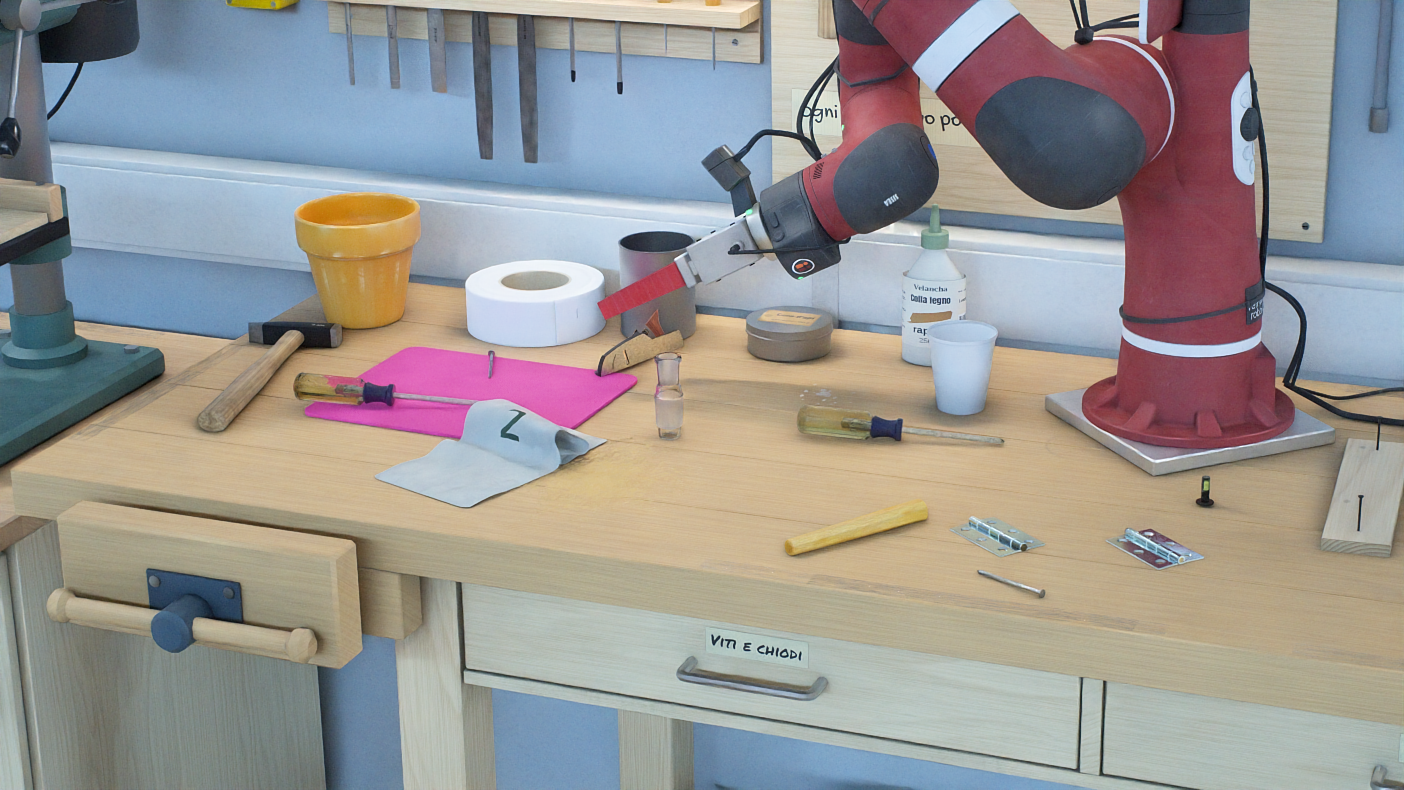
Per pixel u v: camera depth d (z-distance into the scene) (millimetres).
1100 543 2402
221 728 3218
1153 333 2592
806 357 2884
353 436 2693
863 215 2691
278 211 3245
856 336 2962
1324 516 2451
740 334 2976
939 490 2528
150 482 2584
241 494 2550
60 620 2495
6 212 2960
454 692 2581
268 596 2447
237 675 3239
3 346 3147
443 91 3125
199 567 2467
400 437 2688
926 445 2641
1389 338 2776
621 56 3023
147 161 3306
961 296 2838
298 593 2433
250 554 2439
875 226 2708
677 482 2558
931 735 2402
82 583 2526
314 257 2988
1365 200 2799
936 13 2393
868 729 2425
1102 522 2447
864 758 3254
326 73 3226
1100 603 2279
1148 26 2432
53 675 2875
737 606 2359
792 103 2991
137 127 3356
